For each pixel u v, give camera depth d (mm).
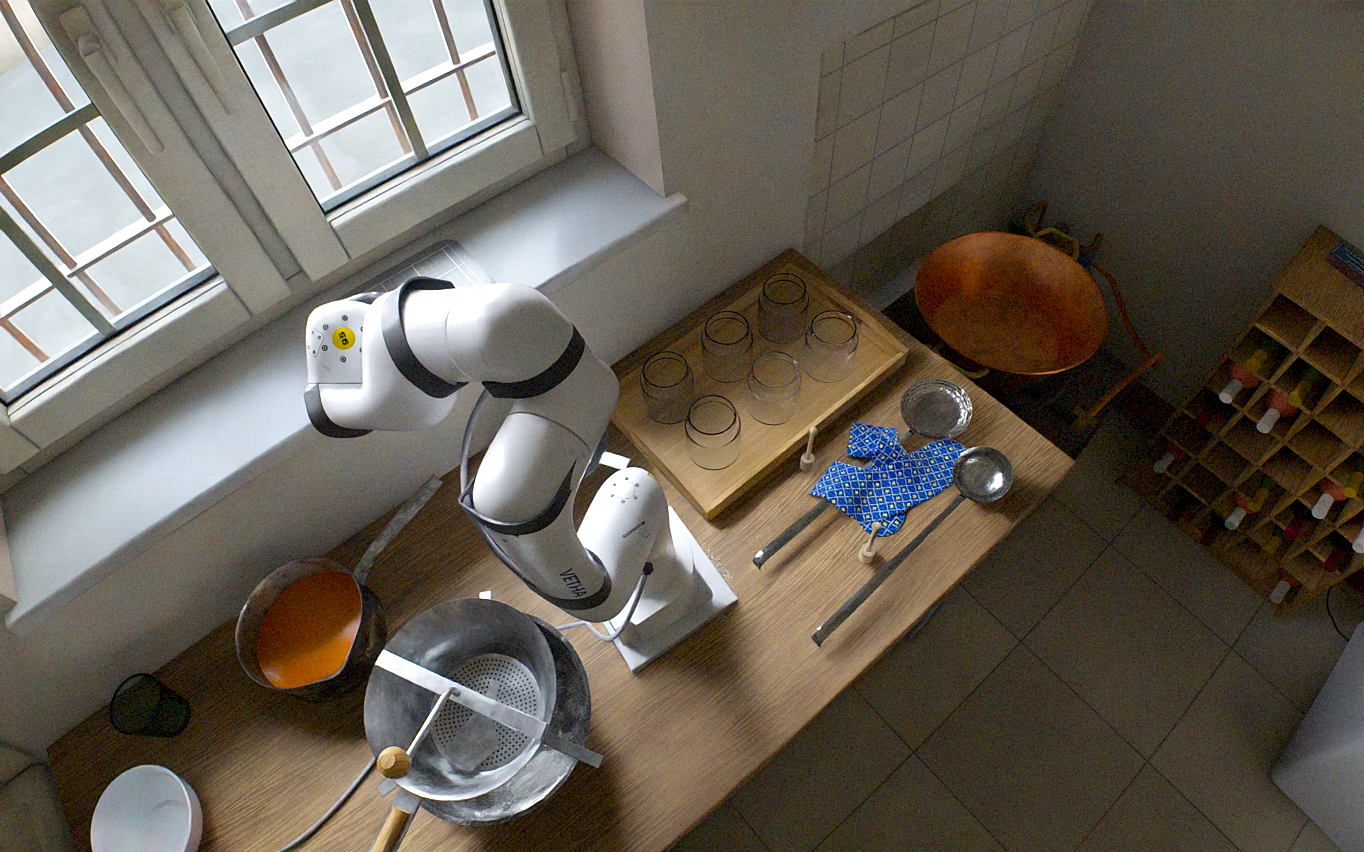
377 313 600
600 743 885
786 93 1071
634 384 1186
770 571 998
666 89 917
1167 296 1784
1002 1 1265
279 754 894
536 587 664
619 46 906
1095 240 1711
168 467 839
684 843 1540
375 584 1026
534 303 544
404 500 1108
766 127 1093
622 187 1071
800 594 976
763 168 1154
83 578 765
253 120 761
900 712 1666
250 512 914
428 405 607
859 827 1532
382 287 983
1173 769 1529
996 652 1725
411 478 1085
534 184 1090
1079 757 1569
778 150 1149
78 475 842
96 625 848
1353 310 1224
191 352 886
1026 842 1481
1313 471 1468
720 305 1286
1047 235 1999
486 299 534
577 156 1122
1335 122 1225
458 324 541
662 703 908
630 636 923
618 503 739
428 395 604
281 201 844
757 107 1050
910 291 1749
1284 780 1408
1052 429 1502
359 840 831
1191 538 1842
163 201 779
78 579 761
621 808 840
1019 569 1840
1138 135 1607
